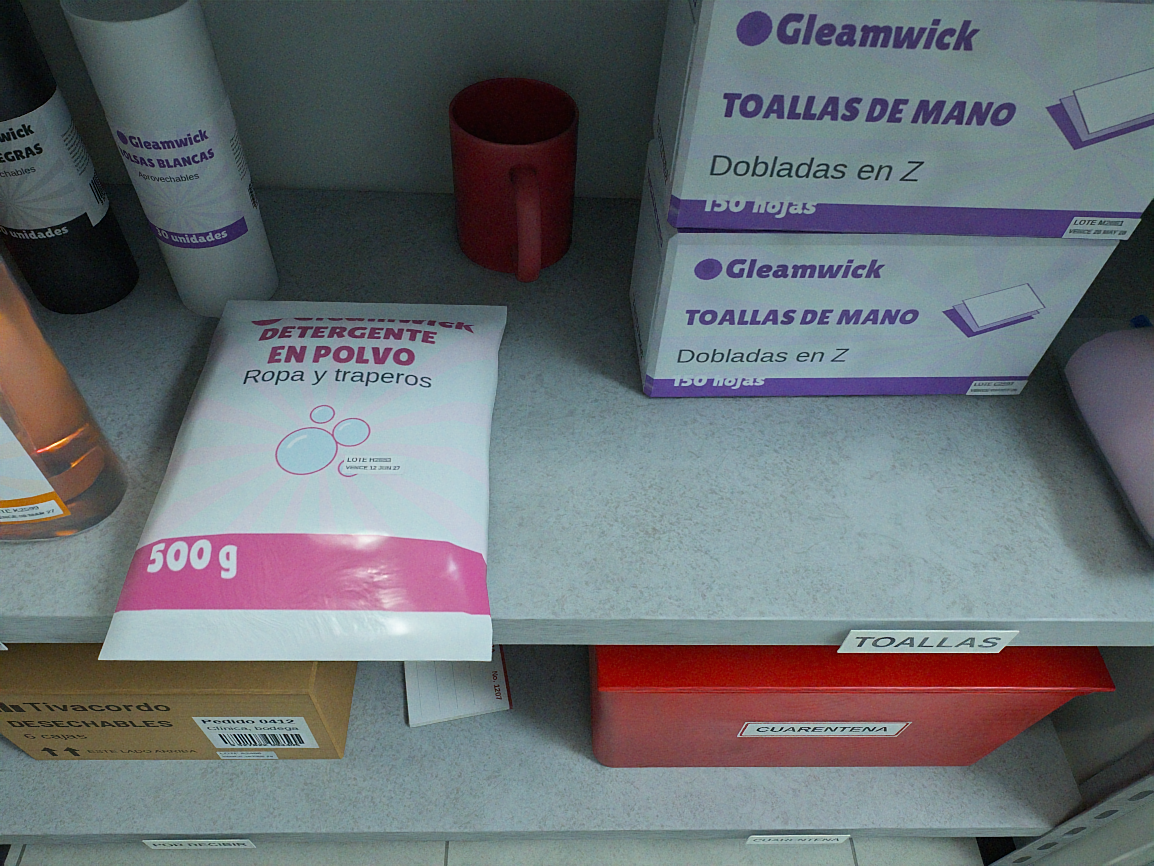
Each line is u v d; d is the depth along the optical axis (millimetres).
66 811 694
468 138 503
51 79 449
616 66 575
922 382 503
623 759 714
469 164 517
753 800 725
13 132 437
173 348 513
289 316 491
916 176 391
